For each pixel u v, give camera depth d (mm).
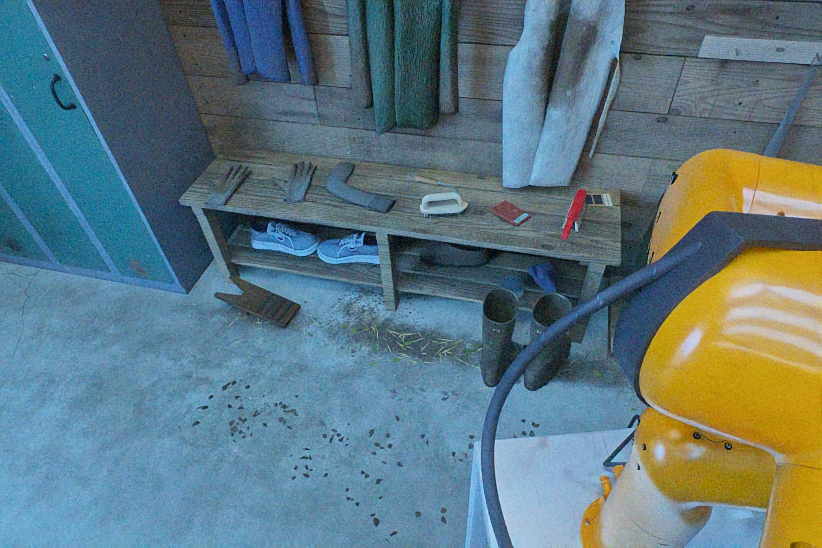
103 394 1912
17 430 1825
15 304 2242
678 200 265
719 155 284
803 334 176
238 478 1673
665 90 1615
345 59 1808
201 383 1926
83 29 1557
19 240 2244
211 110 2110
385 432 1761
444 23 1510
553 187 1906
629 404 1792
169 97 1949
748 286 185
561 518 738
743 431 197
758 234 189
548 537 721
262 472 1683
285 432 1776
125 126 1767
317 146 2102
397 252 2200
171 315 2161
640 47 1548
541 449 809
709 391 191
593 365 1906
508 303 1713
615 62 1594
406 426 1773
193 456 1731
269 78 1749
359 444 1735
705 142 1700
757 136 1646
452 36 1536
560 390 1842
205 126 2174
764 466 468
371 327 2071
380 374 1920
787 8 1391
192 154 2126
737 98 1580
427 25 1571
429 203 1815
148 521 1592
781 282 183
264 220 2373
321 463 1695
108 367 1994
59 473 1710
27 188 1975
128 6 1703
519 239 1723
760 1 1395
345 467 1683
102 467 1718
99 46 1620
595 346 1965
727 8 1425
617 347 233
